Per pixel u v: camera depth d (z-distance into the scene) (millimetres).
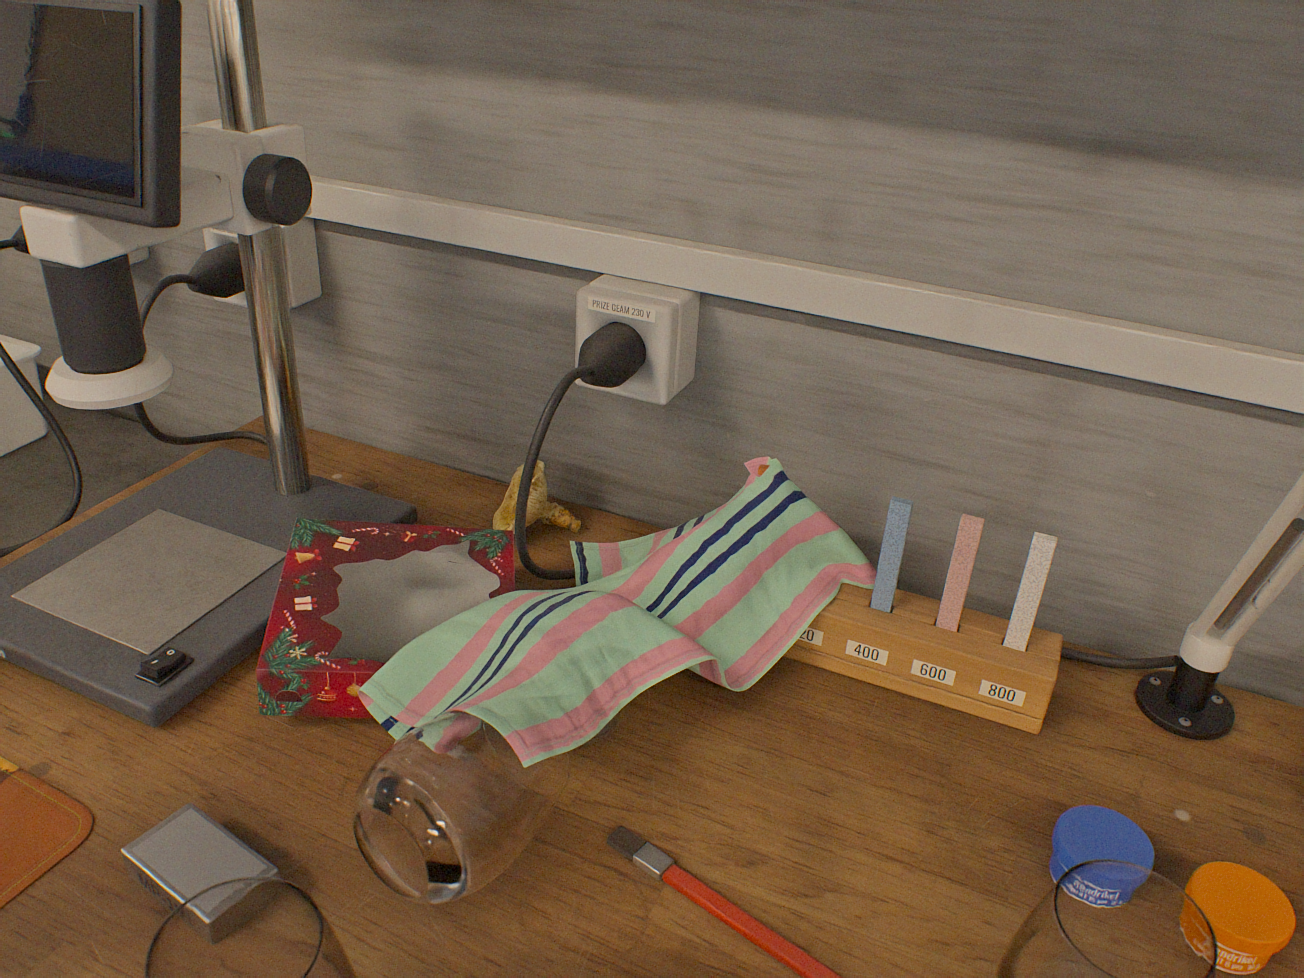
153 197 513
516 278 785
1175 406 627
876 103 622
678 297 700
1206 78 545
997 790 584
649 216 717
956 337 647
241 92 642
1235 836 561
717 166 681
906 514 621
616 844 533
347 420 927
